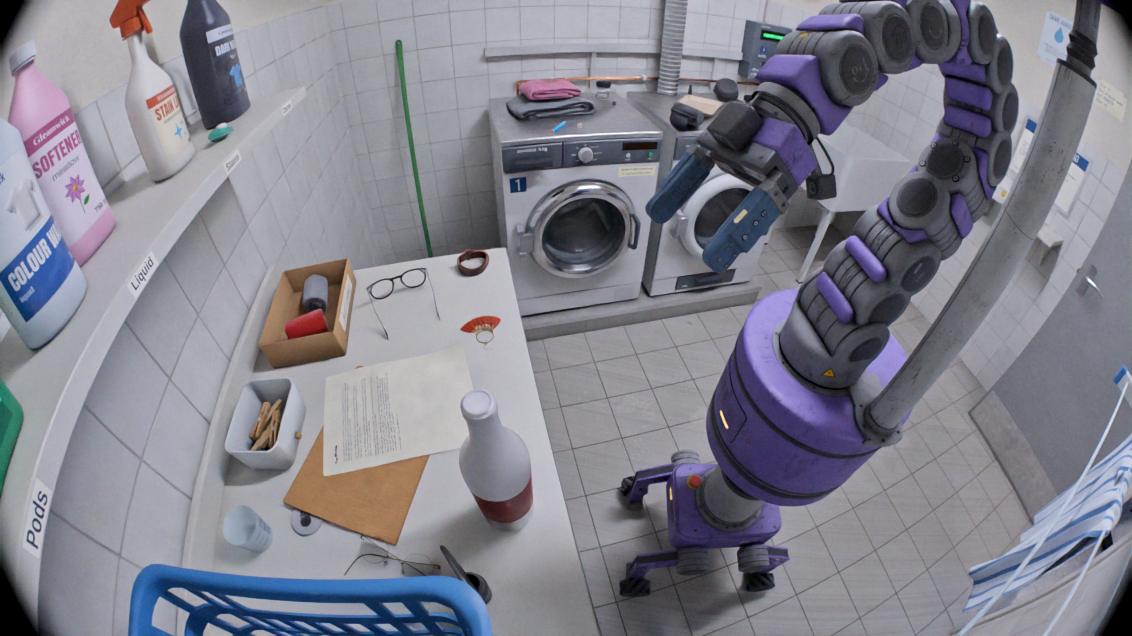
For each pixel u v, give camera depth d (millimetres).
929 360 417
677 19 1610
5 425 100
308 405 686
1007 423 1363
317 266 881
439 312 871
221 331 680
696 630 1101
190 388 551
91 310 207
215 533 480
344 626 322
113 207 343
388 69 1612
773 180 300
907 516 1304
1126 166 681
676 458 1237
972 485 1343
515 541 541
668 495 1157
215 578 247
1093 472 353
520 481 447
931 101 1803
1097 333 860
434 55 1628
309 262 1197
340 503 554
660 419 1716
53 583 148
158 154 354
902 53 275
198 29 407
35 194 148
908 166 2115
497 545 535
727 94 1815
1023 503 1186
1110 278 777
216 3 427
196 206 346
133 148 421
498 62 1723
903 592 1077
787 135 292
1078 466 894
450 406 699
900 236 456
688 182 395
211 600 266
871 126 2331
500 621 456
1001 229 297
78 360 171
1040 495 1090
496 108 1660
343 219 1587
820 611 1094
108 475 315
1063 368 1049
